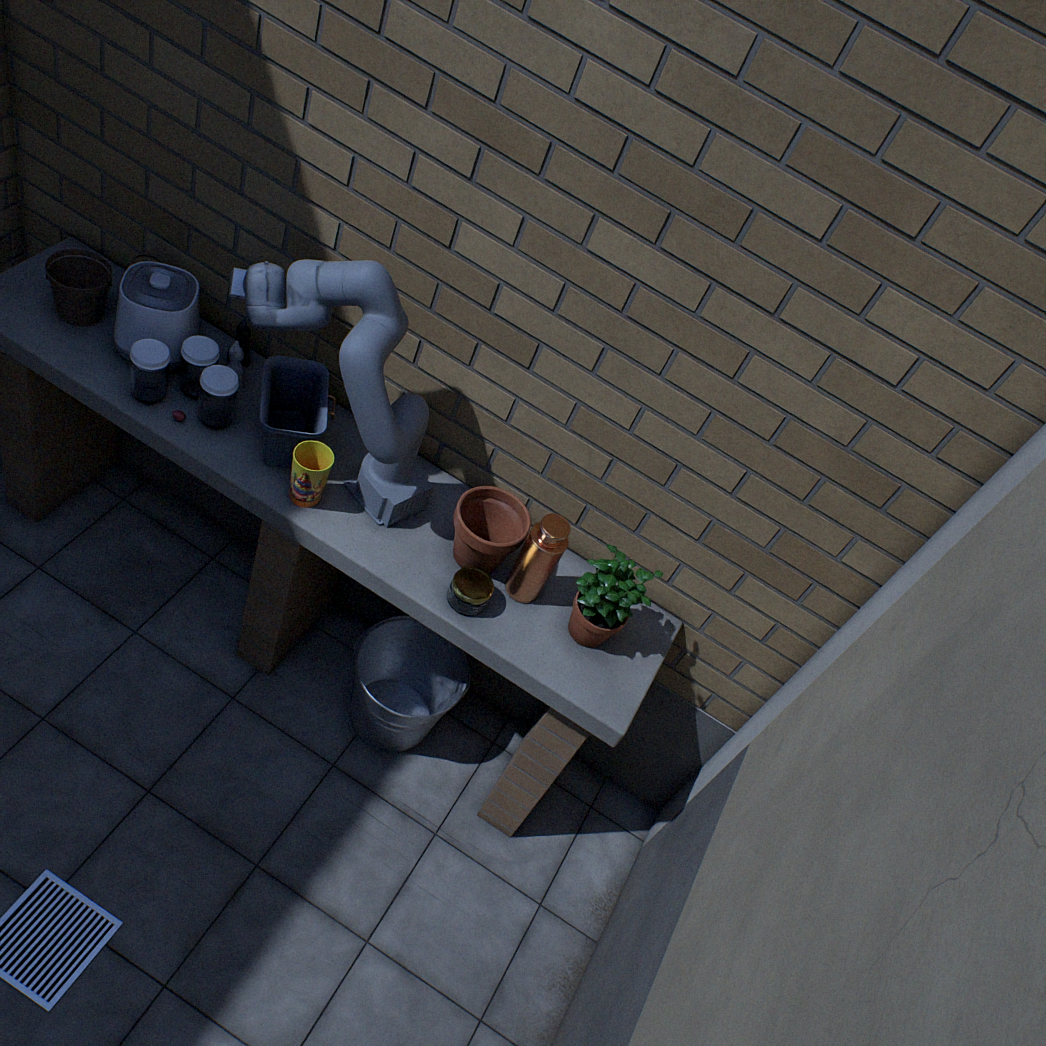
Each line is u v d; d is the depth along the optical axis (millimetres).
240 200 2095
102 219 2321
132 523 2768
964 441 1685
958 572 1569
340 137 1890
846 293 1627
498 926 2394
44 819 2241
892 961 1044
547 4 1571
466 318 2009
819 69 1452
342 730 2580
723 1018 1388
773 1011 1247
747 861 1704
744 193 1606
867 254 1575
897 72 1408
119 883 2206
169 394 2191
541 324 1934
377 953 2276
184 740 2442
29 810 2243
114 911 2170
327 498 2147
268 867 2319
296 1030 2135
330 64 1807
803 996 1192
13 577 2568
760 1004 1297
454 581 2042
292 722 2553
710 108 1551
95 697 2441
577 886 2513
